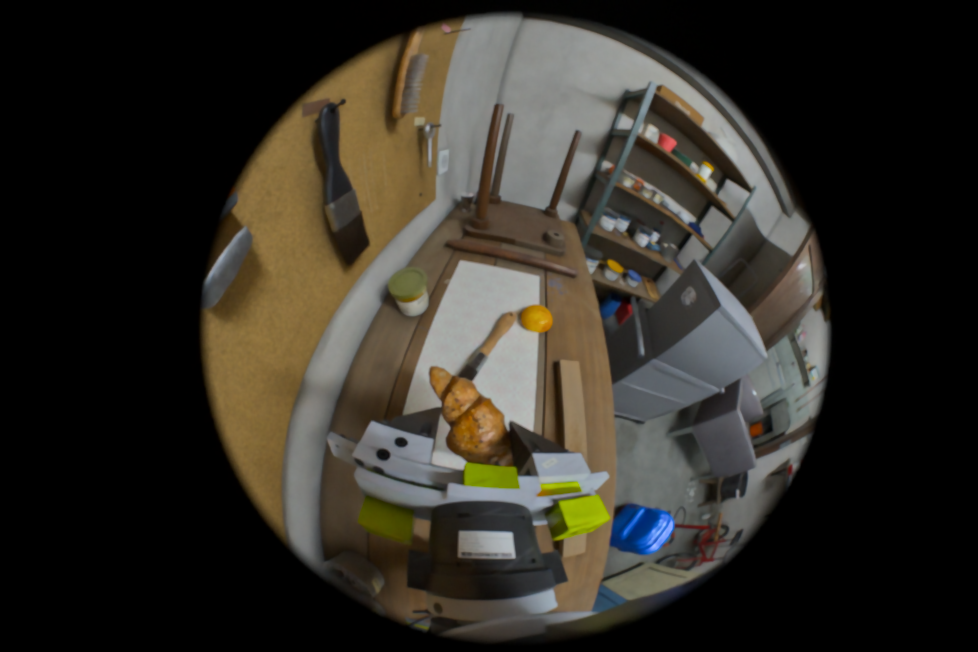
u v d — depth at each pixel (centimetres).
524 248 63.7
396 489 6.1
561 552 18.1
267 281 8.2
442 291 46.2
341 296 22.6
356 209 16.6
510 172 102.3
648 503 85.2
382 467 6.8
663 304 66.5
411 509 6.7
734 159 30.2
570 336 46.4
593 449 32.0
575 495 8.8
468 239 60.8
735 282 122.5
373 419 27.0
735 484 51.4
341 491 17.0
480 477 7.8
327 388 23.7
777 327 58.1
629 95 39.3
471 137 58.4
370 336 35.5
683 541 54.0
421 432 10.8
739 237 86.8
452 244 54.7
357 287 30.3
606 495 26.6
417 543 16.2
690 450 112.5
